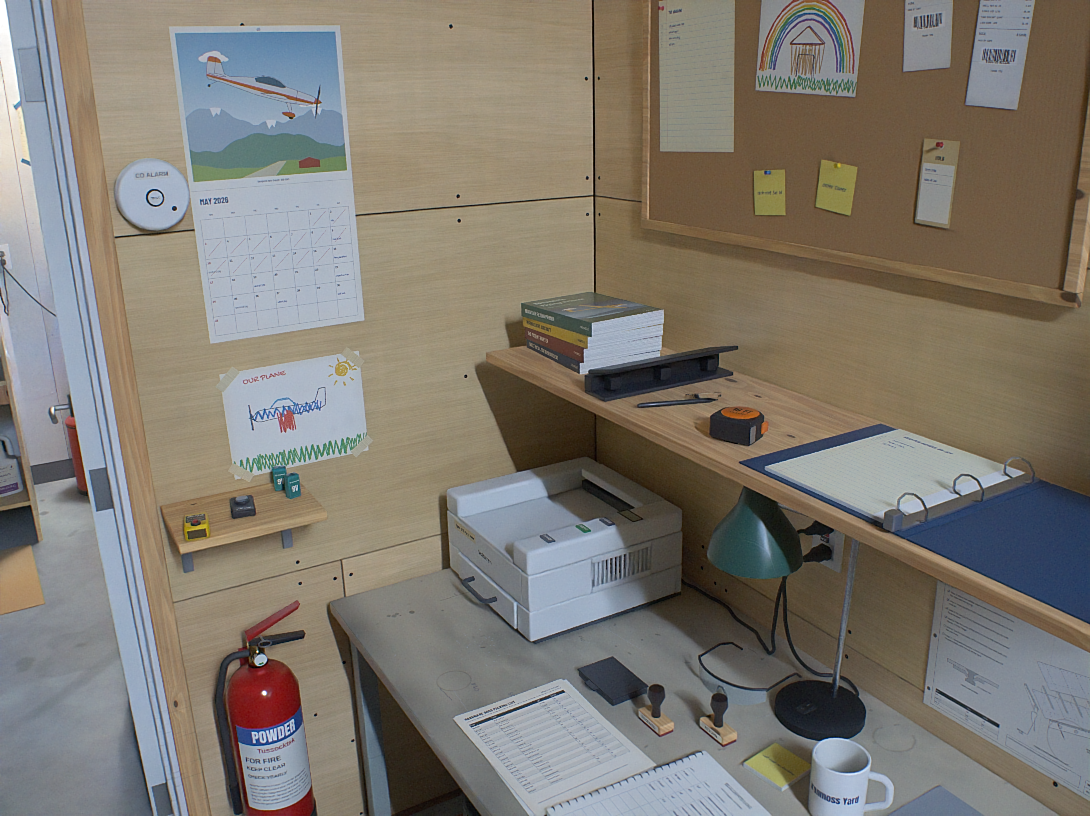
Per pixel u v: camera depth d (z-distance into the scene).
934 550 1.072
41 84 1.632
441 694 1.654
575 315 1.821
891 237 1.413
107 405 1.694
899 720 1.553
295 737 1.892
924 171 1.338
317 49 1.718
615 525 1.833
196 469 1.809
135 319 1.681
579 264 2.134
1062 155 1.159
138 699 2.020
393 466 2.026
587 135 2.057
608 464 2.258
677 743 1.515
